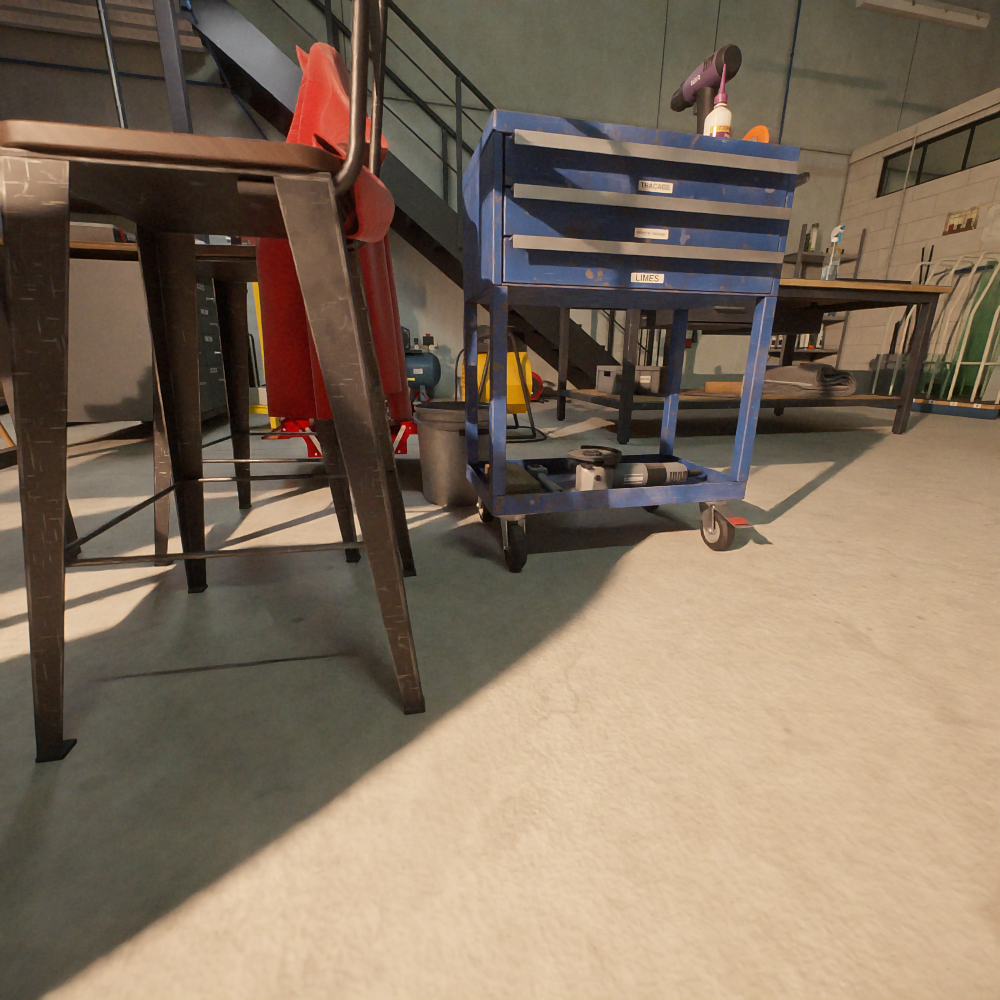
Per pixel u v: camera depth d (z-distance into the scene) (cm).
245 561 109.1
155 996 35.3
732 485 112.7
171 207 60.7
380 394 88.8
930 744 59.0
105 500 153.1
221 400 300.6
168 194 55.7
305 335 99.3
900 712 64.3
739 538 125.5
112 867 44.1
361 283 76.6
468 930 39.5
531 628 83.3
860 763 56.1
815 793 52.2
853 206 553.0
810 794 52.1
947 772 55.0
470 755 56.8
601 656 75.7
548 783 53.2
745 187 93.5
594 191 84.6
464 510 146.2
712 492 112.0
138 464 202.5
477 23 437.2
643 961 37.6
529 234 87.0
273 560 109.8
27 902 41.3
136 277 220.1
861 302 316.2
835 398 286.1
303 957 37.7
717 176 91.7
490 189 85.5
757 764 55.9
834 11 504.2
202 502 90.2
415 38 430.0
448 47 437.3
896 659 75.6
